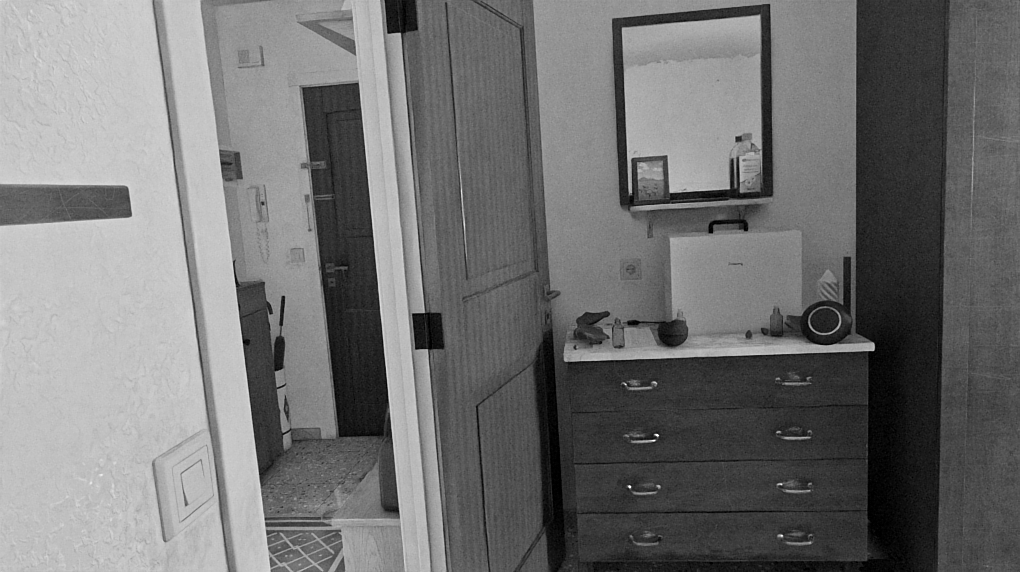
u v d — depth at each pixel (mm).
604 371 2063
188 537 634
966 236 1770
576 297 2509
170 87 630
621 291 2488
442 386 1556
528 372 2070
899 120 1994
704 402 2044
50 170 494
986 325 1804
